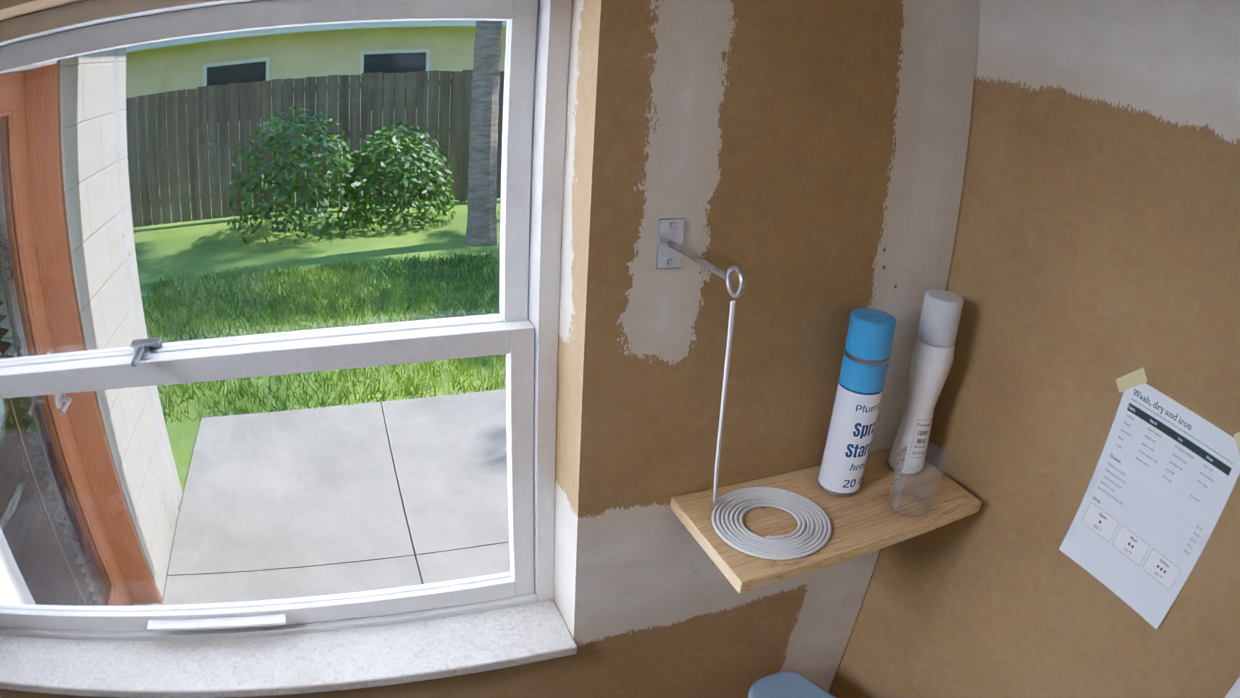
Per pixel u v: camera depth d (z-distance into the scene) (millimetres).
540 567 1073
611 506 956
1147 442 707
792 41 808
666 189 820
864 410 943
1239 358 570
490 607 1068
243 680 841
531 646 998
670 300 874
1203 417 622
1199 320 626
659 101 778
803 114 849
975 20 898
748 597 1138
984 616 981
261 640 926
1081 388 815
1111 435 765
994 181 935
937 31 880
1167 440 676
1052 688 824
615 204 804
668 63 765
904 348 1061
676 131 798
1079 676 777
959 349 1040
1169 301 669
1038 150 847
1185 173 622
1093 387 795
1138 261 711
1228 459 582
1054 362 860
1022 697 880
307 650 926
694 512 952
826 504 975
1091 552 785
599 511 951
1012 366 937
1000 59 880
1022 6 817
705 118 805
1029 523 904
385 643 969
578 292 856
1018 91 861
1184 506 643
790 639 1238
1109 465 767
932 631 1097
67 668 748
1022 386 920
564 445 966
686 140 807
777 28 795
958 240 1021
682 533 1023
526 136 877
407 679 917
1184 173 624
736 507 957
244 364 809
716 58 783
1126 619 713
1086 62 736
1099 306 779
